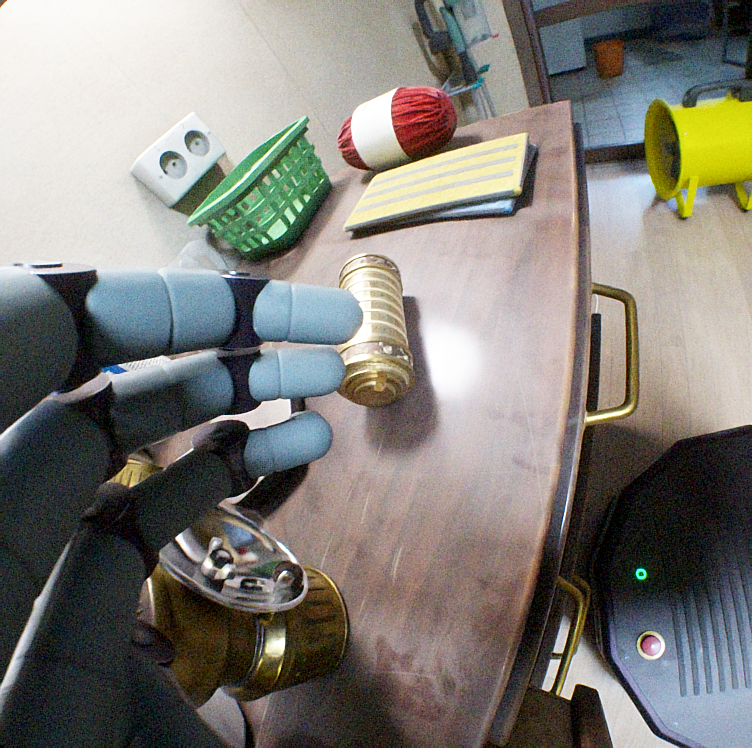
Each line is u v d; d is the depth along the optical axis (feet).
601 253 3.492
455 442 0.491
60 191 0.857
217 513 0.387
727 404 2.100
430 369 0.587
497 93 3.563
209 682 0.231
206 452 0.209
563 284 0.532
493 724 0.307
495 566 0.373
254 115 1.475
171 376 0.181
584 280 0.578
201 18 1.102
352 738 0.324
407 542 0.446
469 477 0.452
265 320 0.193
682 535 1.391
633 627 1.298
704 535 1.325
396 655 0.367
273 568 0.354
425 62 2.957
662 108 2.598
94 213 0.974
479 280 0.638
